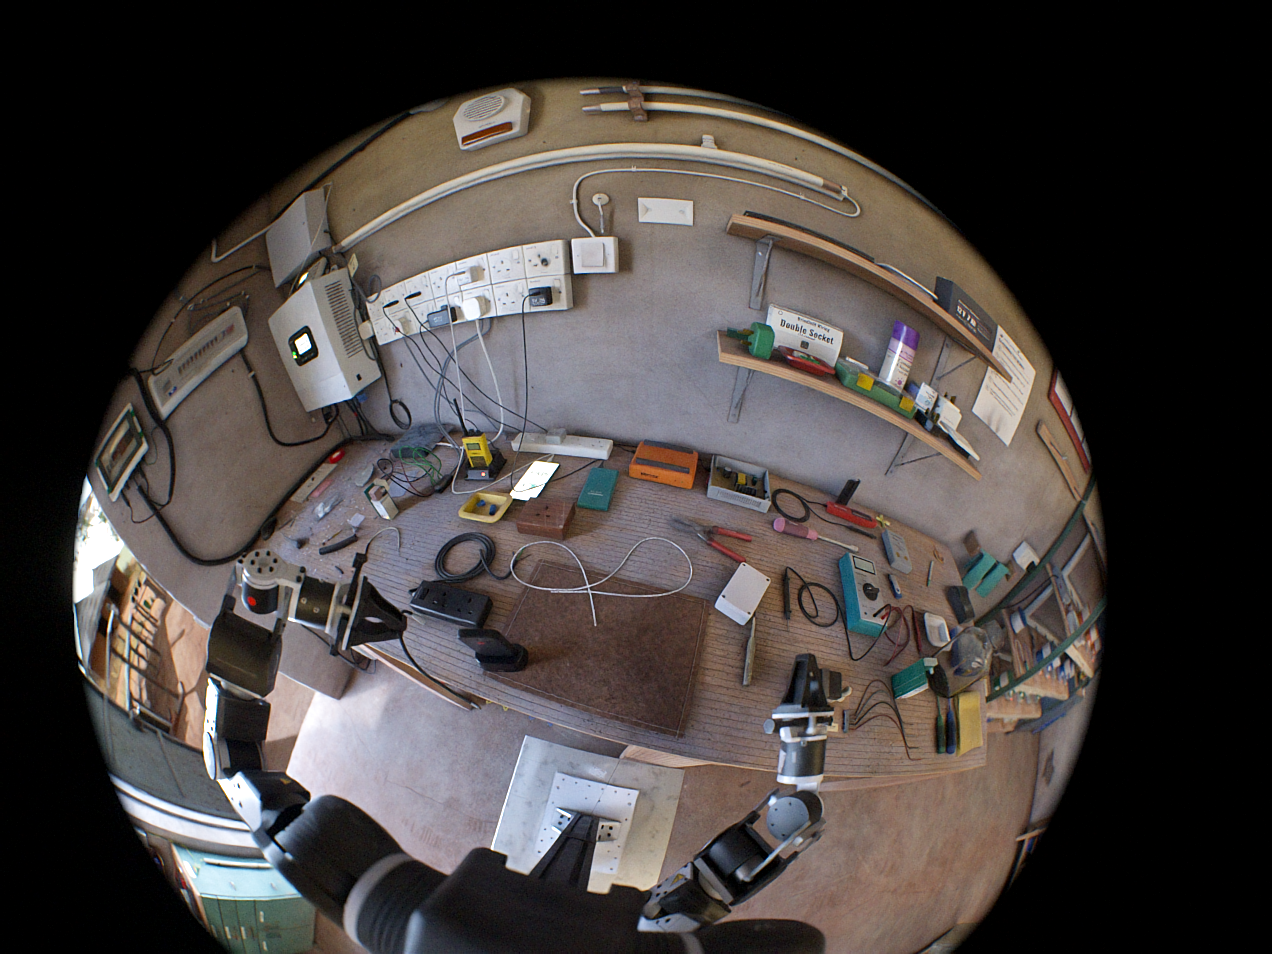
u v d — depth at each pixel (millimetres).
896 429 464
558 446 777
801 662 320
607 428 798
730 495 658
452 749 1219
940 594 507
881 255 154
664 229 322
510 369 704
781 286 348
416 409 877
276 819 116
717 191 205
